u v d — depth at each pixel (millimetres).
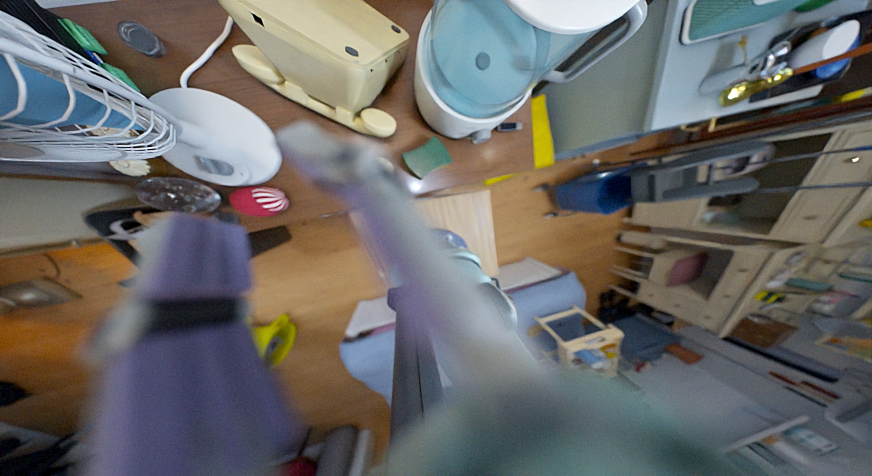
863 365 1023
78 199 582
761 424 1375
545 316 1075
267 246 898
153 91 251
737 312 1107
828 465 1162
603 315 2058
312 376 1714
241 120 264
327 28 185
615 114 535
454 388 1241
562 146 730
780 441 1187
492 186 1233
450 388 1232
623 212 1542
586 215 1484
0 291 933
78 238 554
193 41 238
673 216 1244
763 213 1110
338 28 192
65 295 1018
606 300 1942
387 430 2425
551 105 705
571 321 1138
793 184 991
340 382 1826
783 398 1348
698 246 1446
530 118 352
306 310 1389
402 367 173
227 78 258
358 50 193
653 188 874
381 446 2594
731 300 1123
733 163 1001
